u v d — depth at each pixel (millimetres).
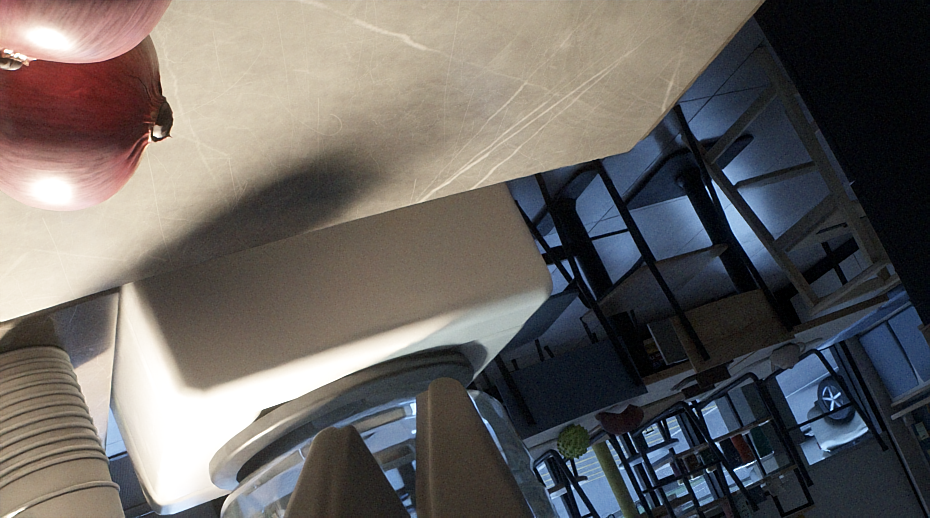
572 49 570
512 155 682
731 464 5915
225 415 762
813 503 5918
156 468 884
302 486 72
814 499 6343
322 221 663
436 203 803
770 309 3021
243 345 734
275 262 756
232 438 825
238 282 744
